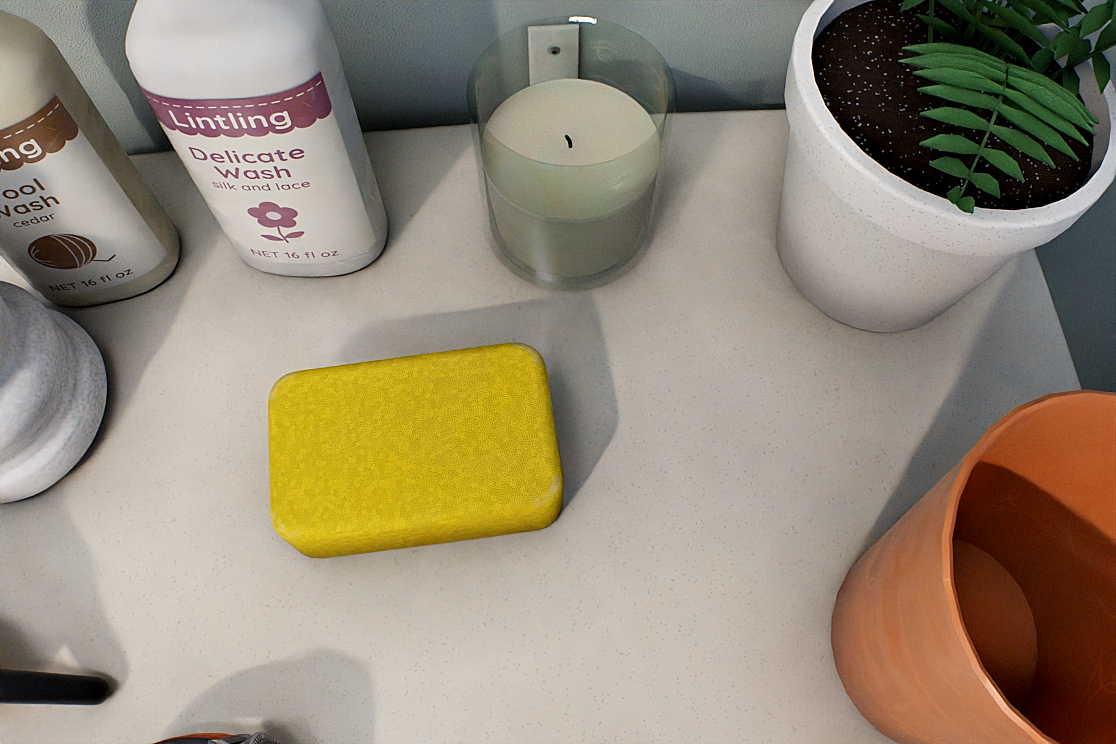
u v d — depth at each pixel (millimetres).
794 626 333
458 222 409
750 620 334
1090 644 290
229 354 382
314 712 320
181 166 425
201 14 256
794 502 354
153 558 344
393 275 398
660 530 349
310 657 328
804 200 336
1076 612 300
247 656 328
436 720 319
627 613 336
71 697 305
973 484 288
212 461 361
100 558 343
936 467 359
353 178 343
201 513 352
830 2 312
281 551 345
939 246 289
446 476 322
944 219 274
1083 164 296
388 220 410
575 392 374
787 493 355
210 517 351
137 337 385
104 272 367
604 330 386
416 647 330
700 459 361
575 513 352
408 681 325
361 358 381
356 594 339
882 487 356
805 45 302
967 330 386
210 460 361
